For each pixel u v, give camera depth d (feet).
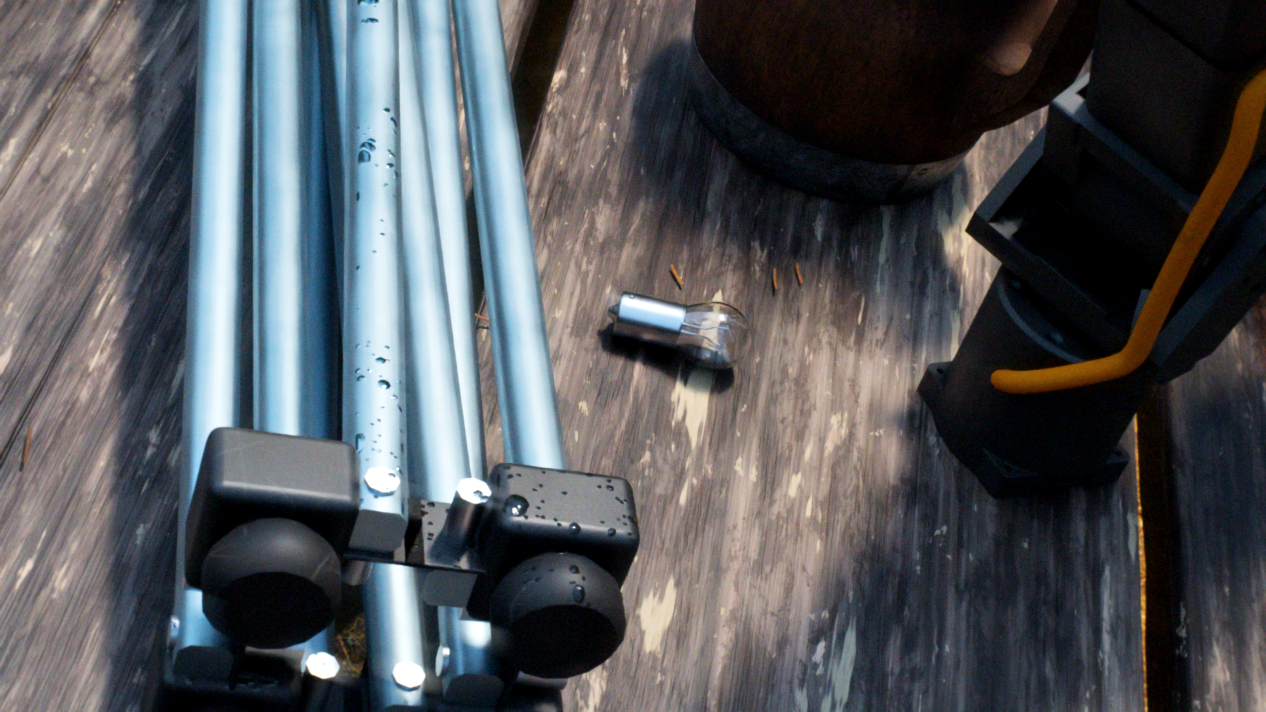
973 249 2.925
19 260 2.425
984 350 2.558
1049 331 2.506
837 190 2.900
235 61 2.470
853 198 2.913
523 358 2.190
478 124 2.469
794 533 2.454
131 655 2.094
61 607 2.112
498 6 2.658
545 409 2.144
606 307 2.640
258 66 2.441
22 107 2.608
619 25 3.072
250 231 2.562
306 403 2.064
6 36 2.693
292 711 1.974
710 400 2.572
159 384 2.353
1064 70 2.699
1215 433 2.786
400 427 1.917
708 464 2.494
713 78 2.899
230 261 2.251
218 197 2.311
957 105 2.784
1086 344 2.507
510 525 1.858
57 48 2.702
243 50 2.496
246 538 1.785
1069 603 2.496
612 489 1.915
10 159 2.537
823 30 2.736
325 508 1.818
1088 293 2.484
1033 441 2.555
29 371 2.314
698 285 2.715
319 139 2.620
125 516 2.213
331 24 2.699
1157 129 2.321
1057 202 2.542
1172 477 2.728
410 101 2.334
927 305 2.813
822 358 2.683
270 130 2.349
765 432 2.559
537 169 2.795
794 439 2.565
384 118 2.212
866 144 2.833
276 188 2.280
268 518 1.811
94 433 2.279
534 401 2.148
